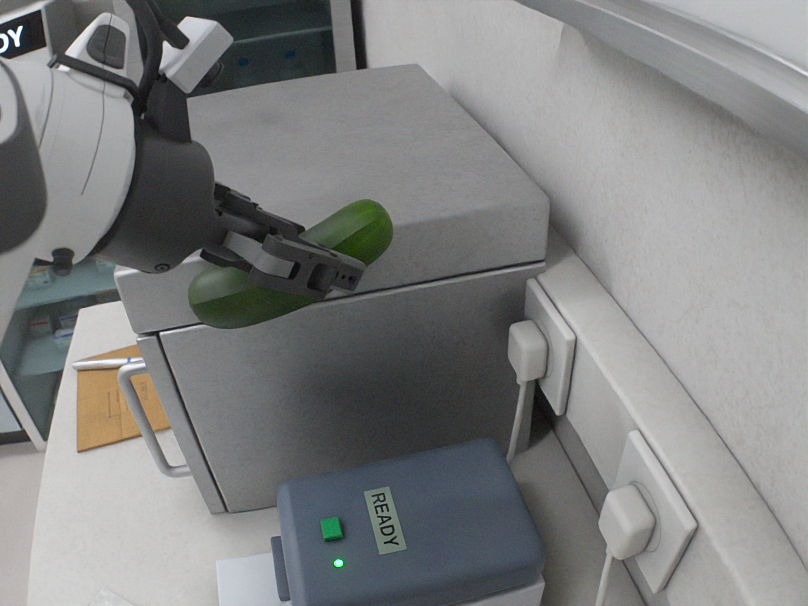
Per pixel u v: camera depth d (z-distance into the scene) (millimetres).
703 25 294
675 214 394
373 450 606
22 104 172
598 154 483
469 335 552
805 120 191
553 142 562
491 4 632
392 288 509
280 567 464
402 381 563
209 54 288
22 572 1438
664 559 353
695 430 379
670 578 363
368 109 680
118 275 441
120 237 280
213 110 722
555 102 540
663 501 350
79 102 244
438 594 420
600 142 476
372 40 1356
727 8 275
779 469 314
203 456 566
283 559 470
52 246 256
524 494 621
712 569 311
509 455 575
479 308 538
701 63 246
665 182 398
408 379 564
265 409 545
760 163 298
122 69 284
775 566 286
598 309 488
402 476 493
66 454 680
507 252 512
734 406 358
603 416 444
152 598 529
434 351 552
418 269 501
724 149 328
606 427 441
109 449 689
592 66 459
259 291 407
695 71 253
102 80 265
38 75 232
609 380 427
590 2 406
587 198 519
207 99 761
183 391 513
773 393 317
